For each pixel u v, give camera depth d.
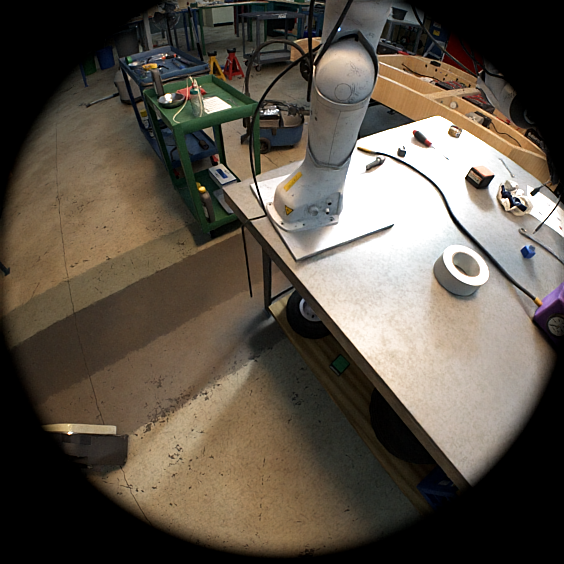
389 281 0.586
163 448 1.056
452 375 0.464
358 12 0.334
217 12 6.383
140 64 1.714
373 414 0.991
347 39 0.397
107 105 3.145
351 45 0.367
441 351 0.492
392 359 0.481
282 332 1.409
